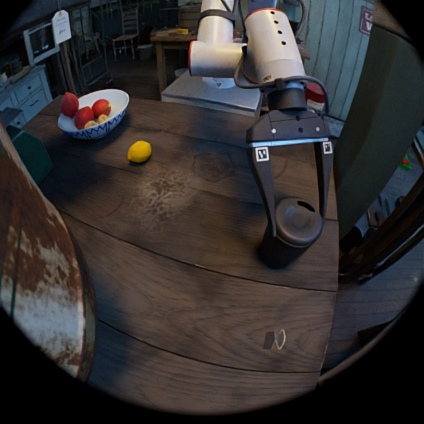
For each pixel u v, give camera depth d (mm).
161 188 528
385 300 856
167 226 458
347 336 763
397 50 273
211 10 384
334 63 1814
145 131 684
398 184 1552
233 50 382
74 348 98
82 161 590
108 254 404
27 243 93
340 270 901
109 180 542
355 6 1252
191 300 350
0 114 418
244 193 521
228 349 282
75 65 1929
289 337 289
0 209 74
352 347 698
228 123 715
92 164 582
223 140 654
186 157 602
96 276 367
